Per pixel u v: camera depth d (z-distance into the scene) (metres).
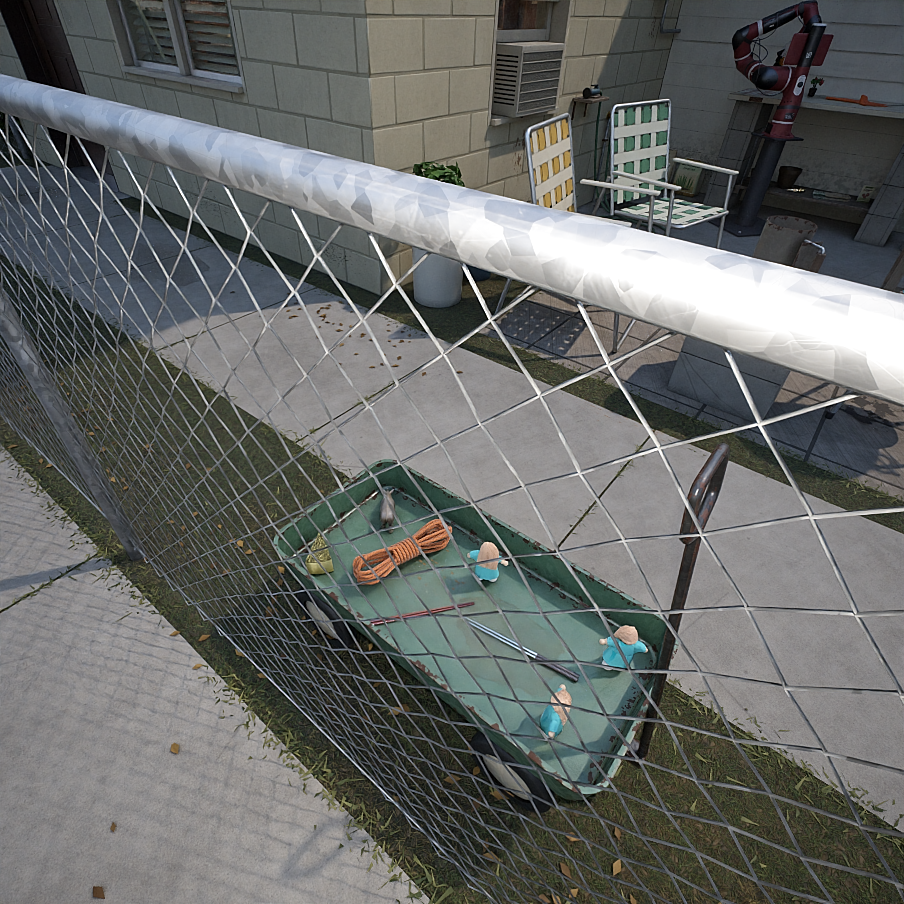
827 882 1.017
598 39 3.527
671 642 0.831
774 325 0.185
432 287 2.777
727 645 1.389
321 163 0.295
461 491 1.793
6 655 1.310
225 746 1.168
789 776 1.156
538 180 2.339
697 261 0.198
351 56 2.297
